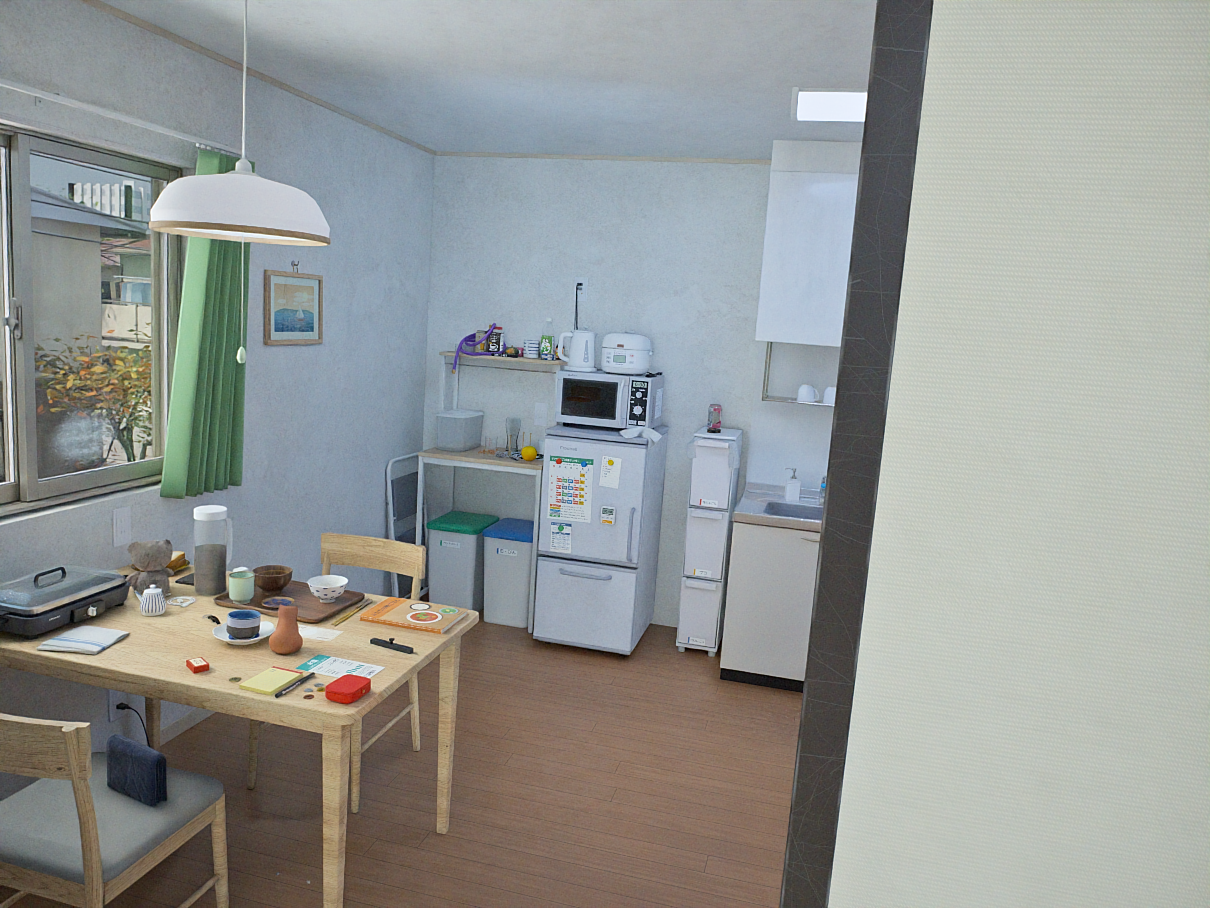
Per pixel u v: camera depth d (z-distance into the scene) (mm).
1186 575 288
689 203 4332
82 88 2479
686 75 2861
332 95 3491
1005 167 286
